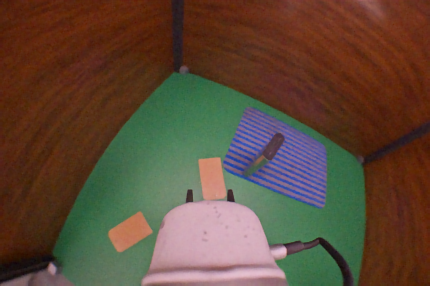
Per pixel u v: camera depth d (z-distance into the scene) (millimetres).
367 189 493
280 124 547
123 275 228
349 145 556
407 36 148
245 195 398
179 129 450
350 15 202
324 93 430
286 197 419
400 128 341
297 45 343
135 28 262
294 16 276
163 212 332
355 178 524
